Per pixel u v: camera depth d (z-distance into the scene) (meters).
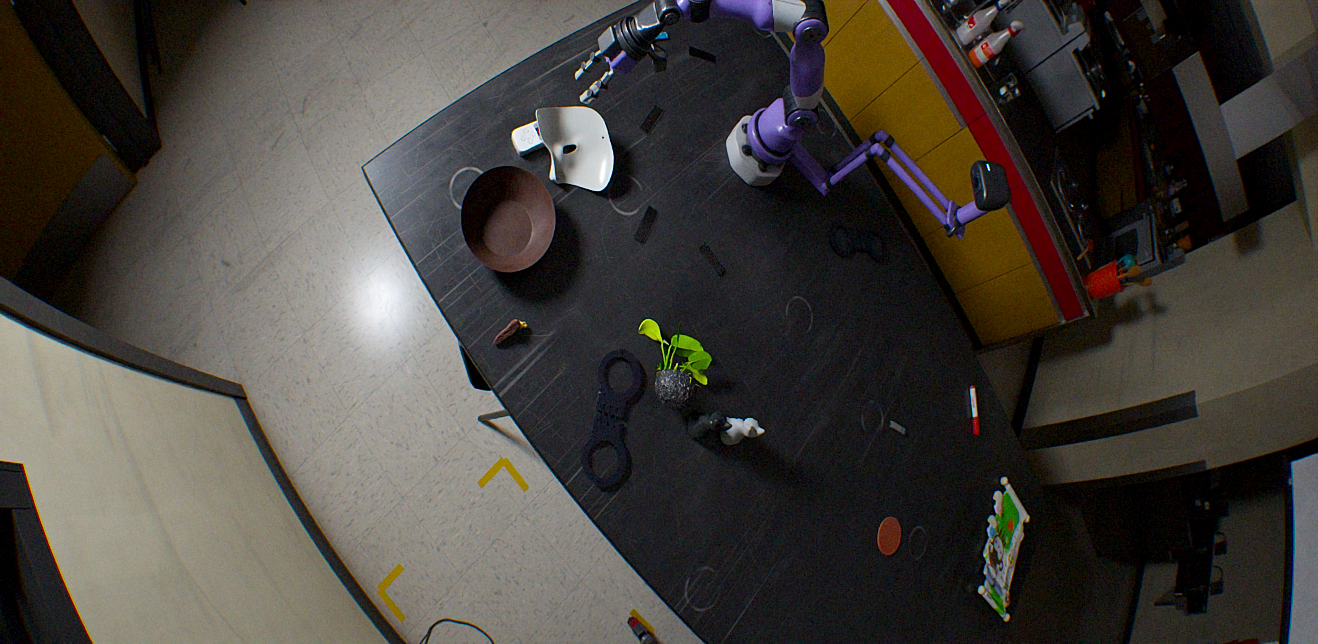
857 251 1.256
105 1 0.594
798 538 0.947
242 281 1.159
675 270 0.987
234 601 0.498
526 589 1.393
